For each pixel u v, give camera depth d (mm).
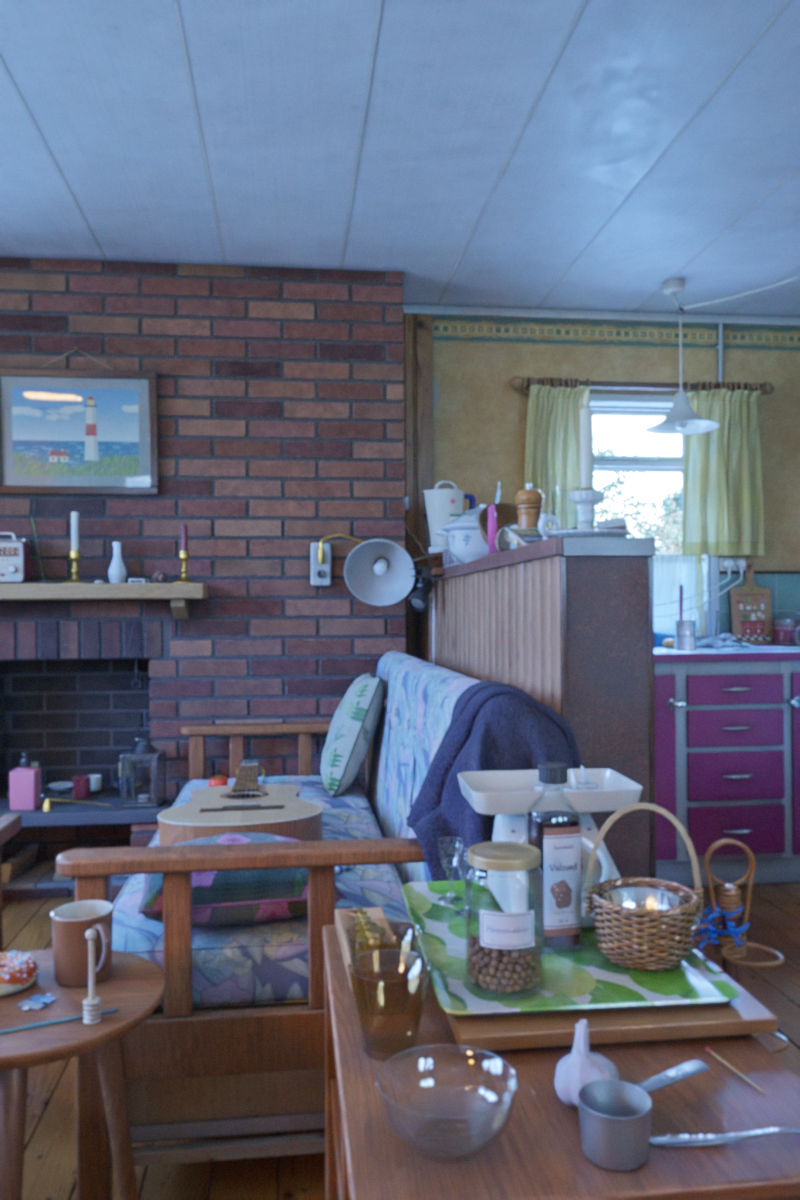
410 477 3570
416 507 3573
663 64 2011
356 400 3204
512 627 2050
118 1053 1222
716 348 3731
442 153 2397
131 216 2764
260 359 3166
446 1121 795
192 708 3125
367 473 3201
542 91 2111
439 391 3597
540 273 3254
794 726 3147
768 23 1871
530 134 2303
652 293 3469
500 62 2001
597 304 3589
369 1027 975
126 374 3065
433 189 2601
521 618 1969
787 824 3160
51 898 3060
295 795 2186
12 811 2921
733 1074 872
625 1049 923
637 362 3694
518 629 1996
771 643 3694
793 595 3759
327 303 3194
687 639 3268
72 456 3069
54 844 3370
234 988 1497
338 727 2698
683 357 3717
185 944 1438
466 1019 938
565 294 3473
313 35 1901
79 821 2897
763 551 3659
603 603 1692
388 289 3214
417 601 2888
